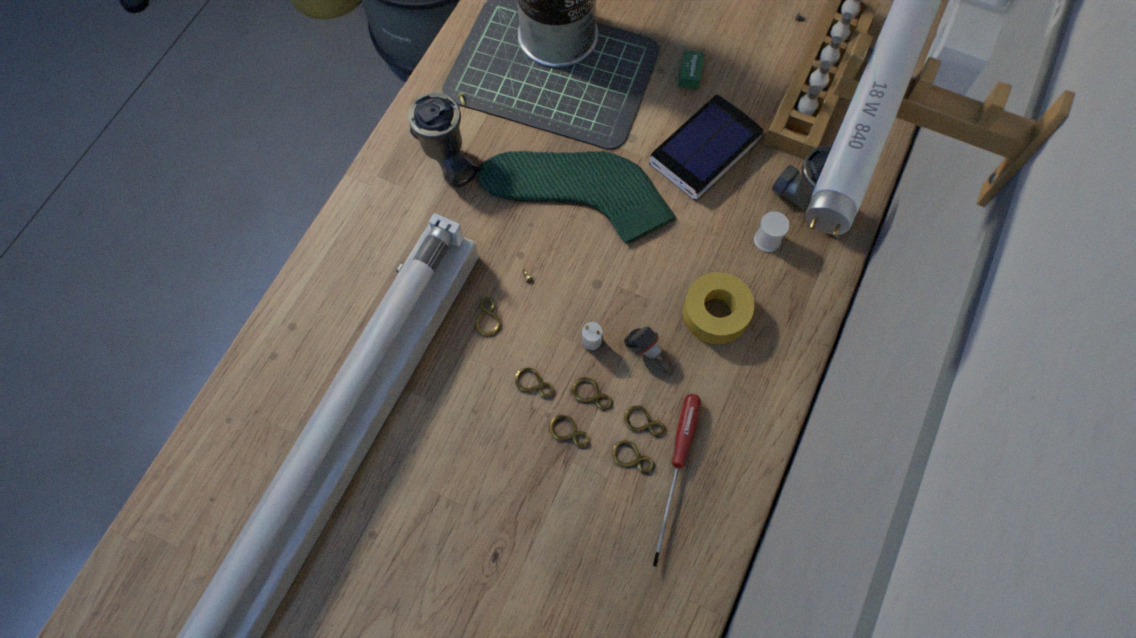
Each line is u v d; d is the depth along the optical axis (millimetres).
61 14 2175
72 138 2030
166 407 1771
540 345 899
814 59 1000
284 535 790
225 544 825
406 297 845
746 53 1041
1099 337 298
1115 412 264
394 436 863
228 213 1946
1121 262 306
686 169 954
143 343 1826
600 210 952
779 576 670
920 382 506
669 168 956
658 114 1009
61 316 1853
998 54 717
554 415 870
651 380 883
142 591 809
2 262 1905
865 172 442
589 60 1037
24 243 1923
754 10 1067
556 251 941
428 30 1840
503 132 1002
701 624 791
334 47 2123
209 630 729
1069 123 439
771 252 937
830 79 1004
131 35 2146
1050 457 295
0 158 2011
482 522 829
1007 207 485
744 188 969
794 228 948
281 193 1964
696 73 1010
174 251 1910
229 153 2008
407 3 1759
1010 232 458
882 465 509
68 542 1668
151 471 853
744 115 980
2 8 2185
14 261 1906
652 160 971
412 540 824
